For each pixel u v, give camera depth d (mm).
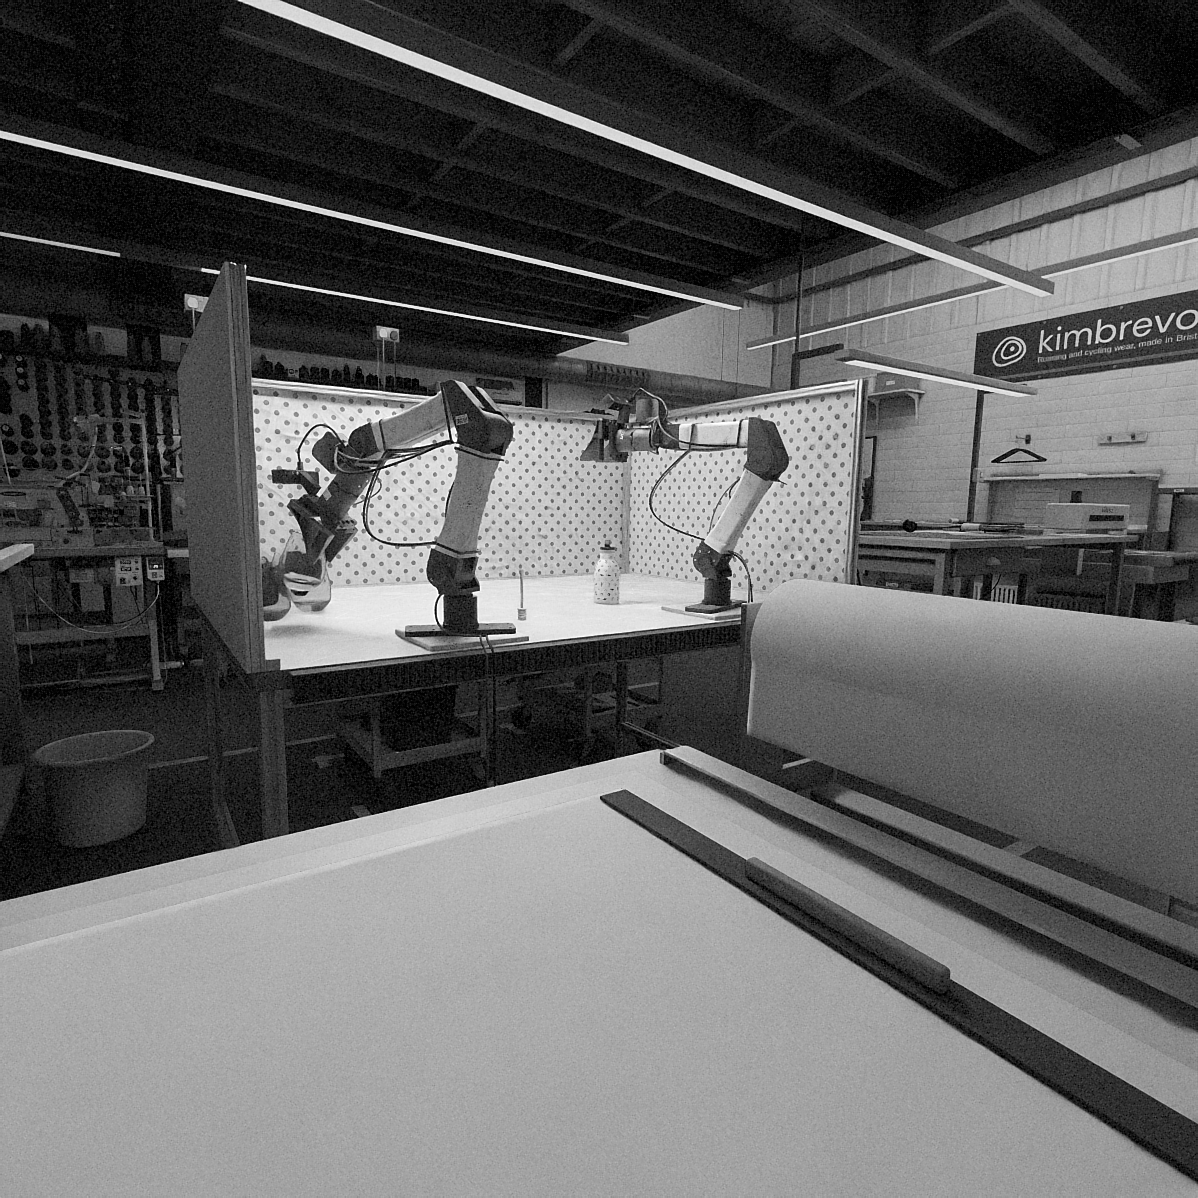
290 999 308
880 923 371
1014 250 6280
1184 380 5308
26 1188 224
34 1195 221
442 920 368
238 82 2560
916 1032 294
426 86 2567
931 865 411
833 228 3925
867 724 515
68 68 2581
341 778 2595
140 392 5106
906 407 7180
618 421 1760
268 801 1053
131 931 356
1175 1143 242
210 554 1334
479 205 3492
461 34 2250
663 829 467
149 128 2738
